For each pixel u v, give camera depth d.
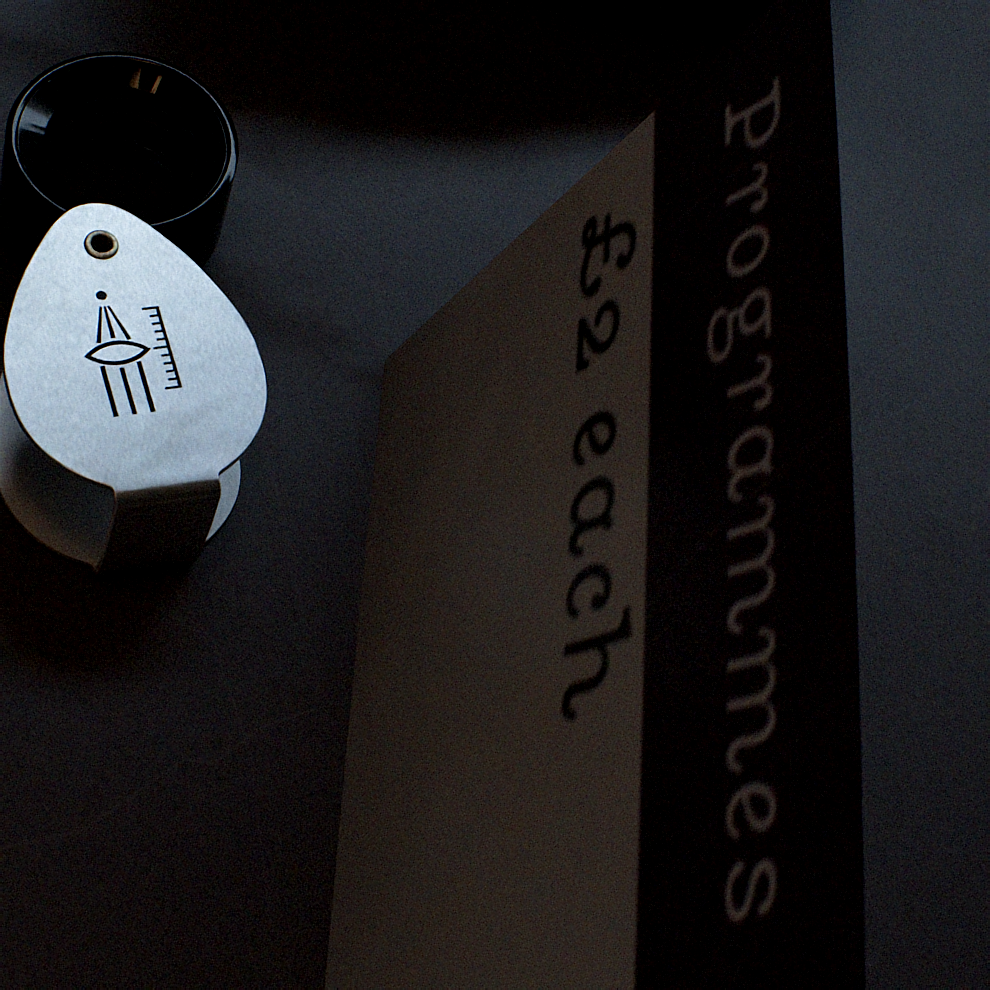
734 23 0.314
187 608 0.244
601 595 0.207
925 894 0.250
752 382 0.198
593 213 0.235
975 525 0.279
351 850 0.231
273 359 0.264
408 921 0.216
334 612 0.249
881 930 0.246
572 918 0.192
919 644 0.268
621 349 0.220
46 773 0.230
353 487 0.258
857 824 0.164
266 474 0.255
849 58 0.317
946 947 0.247
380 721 0.236
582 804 0.197
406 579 0.242
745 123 0.214
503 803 0.209
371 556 0.252
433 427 0.250
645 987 0.179
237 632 0.244
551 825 0.200
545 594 0.216
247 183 0.276
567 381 0.227
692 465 0.201
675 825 0.184
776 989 0.165
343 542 0.254
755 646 0.183
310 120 0.284
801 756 0.173
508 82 0.297
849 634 0.173
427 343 0.259
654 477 0.206
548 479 0.223
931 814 0.256
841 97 0.312
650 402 0.212
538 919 0.197
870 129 0.311
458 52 0.297
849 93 0.313
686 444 0.203
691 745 0.186
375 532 0.253
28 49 0.278
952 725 0.263
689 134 0.223
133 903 0.225
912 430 0.284
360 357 0.267
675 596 0.196
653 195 0.225
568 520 0.217
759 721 0.179
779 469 0.189
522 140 0.292
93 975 0.220
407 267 0.276
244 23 0.290
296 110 0.284
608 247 0.230
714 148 0.218
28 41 0.279
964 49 0.325
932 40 0.324
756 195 0.208
